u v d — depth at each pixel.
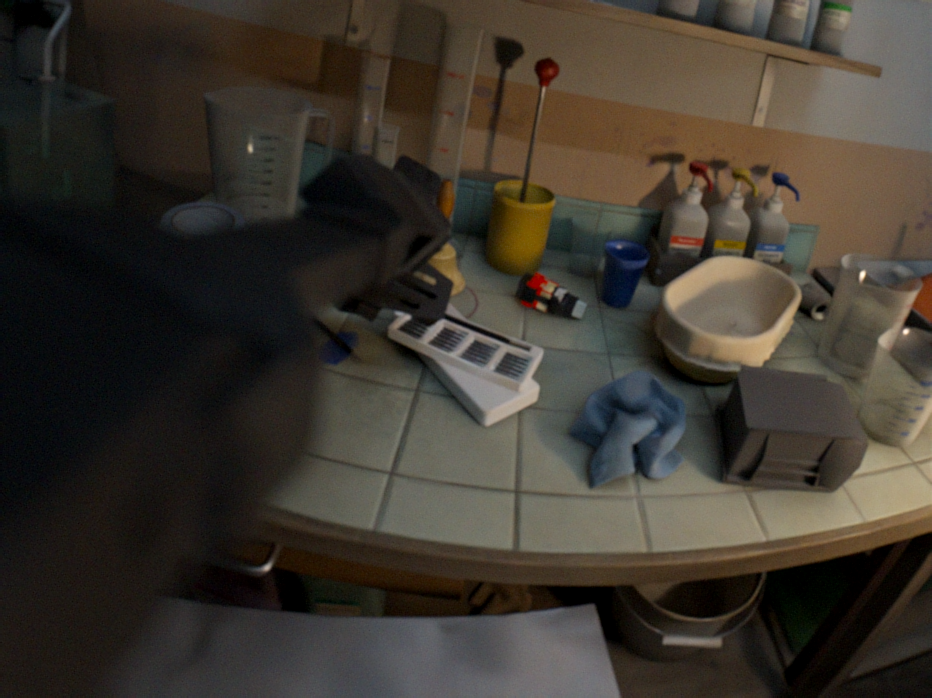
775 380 0.441
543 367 0.495
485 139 0.790
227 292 0.074
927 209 0.948
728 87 0.851
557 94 0.805
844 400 0.416
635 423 0.394
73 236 0.066
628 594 0.510
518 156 0.800
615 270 0.652
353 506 0.256
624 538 0.288
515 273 0.687
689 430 0.431
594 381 0.489
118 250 0.069
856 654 0.369
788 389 0.427
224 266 0.085
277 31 0.721
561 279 0.710
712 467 0.380
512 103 0.794
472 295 0.607
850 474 0.348
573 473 0.350
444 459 0.331
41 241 0.062
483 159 0.791
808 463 0.355
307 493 0.251
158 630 0.146
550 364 0.503
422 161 0.774
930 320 0.681
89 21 0.646
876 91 0.903
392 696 0.167
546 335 0.559
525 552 0.259
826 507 0.333
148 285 0.066
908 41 0.909
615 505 0.321
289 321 0.075
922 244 0.953
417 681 0.181
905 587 0.365
